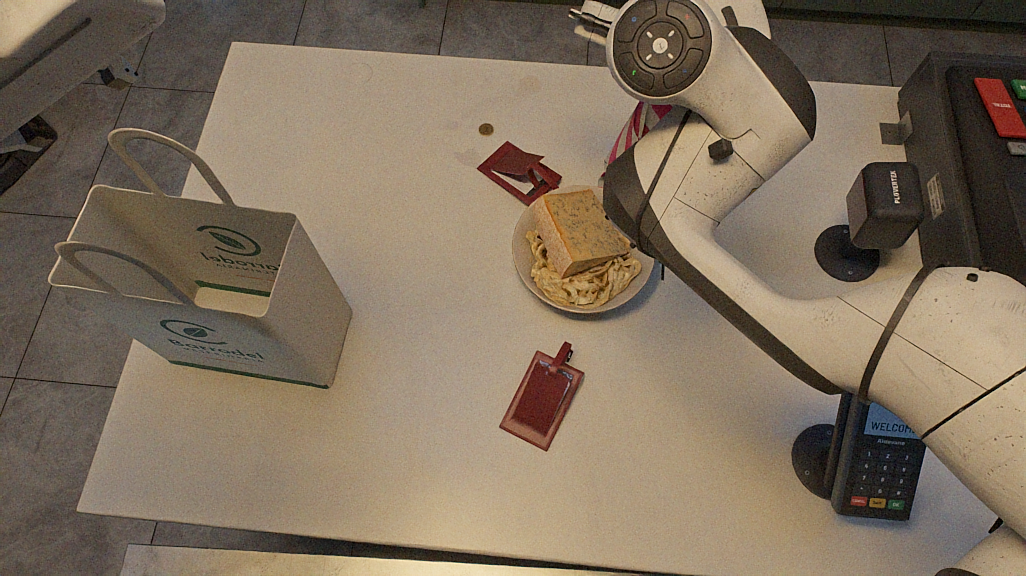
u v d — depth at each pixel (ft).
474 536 2.781
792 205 3.386
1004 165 2.798
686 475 2.870
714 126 1.697
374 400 3.011
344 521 2.809
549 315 3.164
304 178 3.475
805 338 1.549
